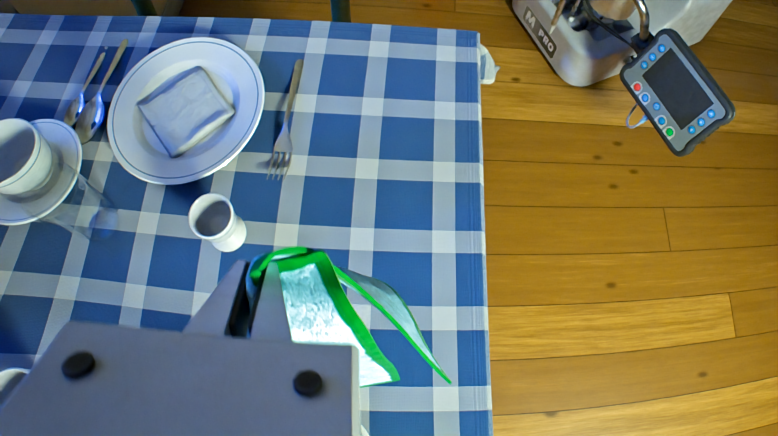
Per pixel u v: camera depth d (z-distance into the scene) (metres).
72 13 0.915
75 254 0.439
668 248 1.414
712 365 1.258
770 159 1.655
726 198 1.538
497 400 1.125
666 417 1.167
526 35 1.702
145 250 0.463
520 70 1.624
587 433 1.118
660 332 1.283
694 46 1.848
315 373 0.091
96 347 0.082
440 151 0.594
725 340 1.301
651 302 1.322
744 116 1.727
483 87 1.563
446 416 0.451
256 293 0.138
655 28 1.541
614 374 1.206
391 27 0.669
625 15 1.416
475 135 0.613
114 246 0.455
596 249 1.372
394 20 1.627
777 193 1.589
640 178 1.512
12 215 0.426
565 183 1.455
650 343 1.263
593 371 1.201
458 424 0.449
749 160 1.633
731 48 1.891
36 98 0.510
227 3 1.535
